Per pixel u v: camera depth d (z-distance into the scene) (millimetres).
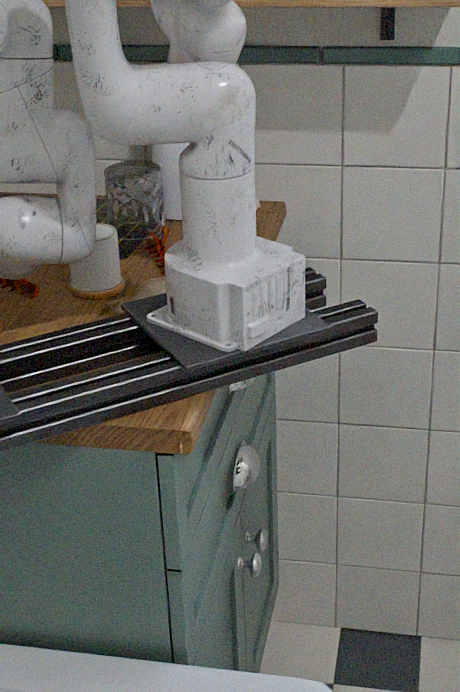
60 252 1201
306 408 1837
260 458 1703
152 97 1061
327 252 1696
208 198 1111
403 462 1851
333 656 1988
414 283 1693
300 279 1175
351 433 1844
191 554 1225
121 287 1387
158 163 1574
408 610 2000
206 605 1331
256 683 1191
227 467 1419
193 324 1160
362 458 1863
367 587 1993
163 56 1595
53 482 1154
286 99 1594
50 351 1171
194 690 1185
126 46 1600
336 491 1907
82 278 1364
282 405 1844
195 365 1116
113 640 1247
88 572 1205
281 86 1587
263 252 1178
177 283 1154
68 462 1137
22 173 1162
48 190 1738
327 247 1692
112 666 1222
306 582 2015
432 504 1883
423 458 1840
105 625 1238
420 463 1846
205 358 1126
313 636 2036
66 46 1617
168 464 1116
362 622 2035
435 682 1922
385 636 2029
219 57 1185
